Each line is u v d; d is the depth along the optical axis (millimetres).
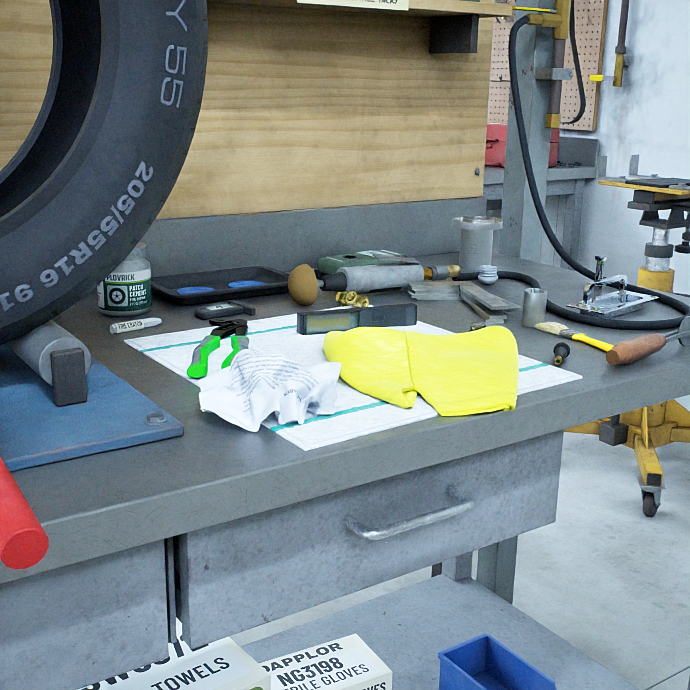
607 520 2589
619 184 2667
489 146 3282
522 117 1542
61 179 859
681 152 3082
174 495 713
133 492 708
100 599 739
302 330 1143
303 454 786
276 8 1418
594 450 3083
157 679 1148
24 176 998
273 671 1462
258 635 2023
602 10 3239
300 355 1061
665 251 2699
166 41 863
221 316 1229
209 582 796
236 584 813
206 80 1382
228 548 798
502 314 1235
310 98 1490
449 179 1697
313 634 1690
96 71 1027
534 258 1775
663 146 3137
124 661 767
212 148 1415
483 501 971
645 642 2025
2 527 522
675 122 3084
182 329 1168
